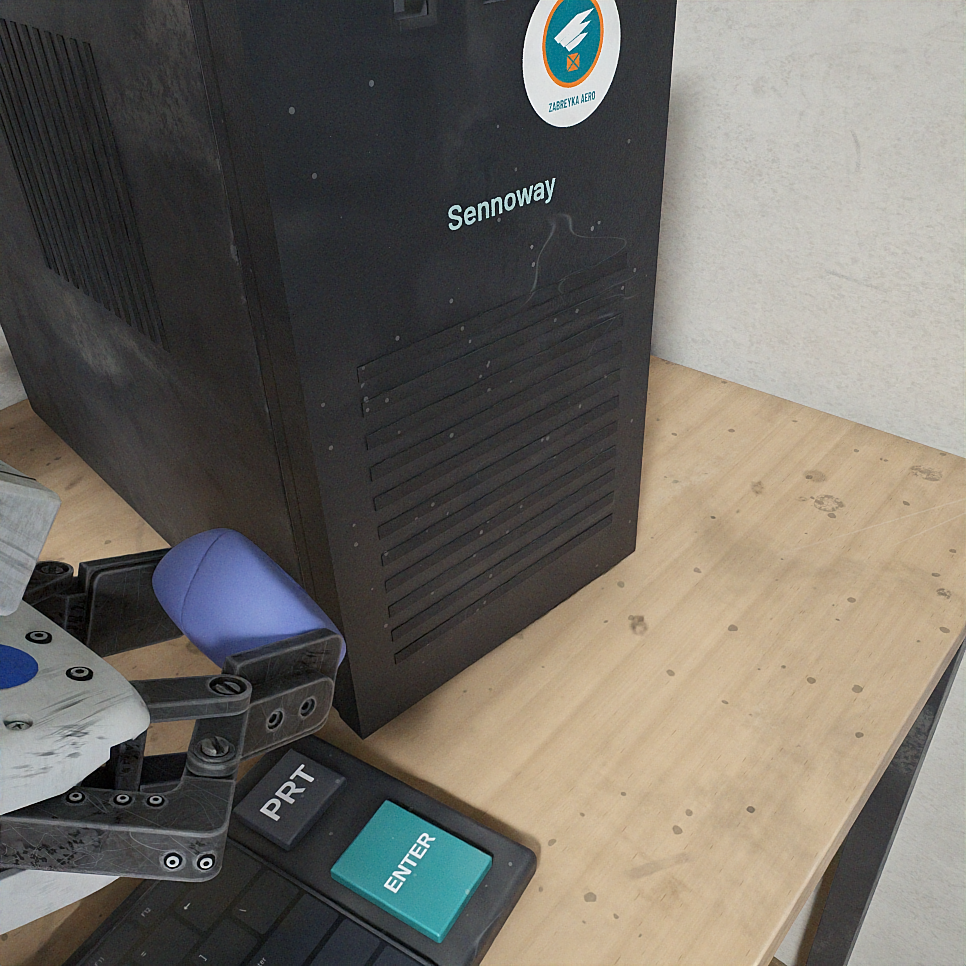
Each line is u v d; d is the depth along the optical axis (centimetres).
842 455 58.6
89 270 42.5
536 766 40.3
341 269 29.6
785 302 63.4
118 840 18.7
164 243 34.4
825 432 60.9
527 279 35.7
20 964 34.1
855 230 58.0
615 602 48.5
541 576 45.2
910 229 55.7
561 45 31.9
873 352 60.9
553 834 37.6
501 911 33.5
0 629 21.8
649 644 45.9
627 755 40.6
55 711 19.4
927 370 59.1
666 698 43.1
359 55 26.9
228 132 27.0
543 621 47.6
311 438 31.6
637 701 43.0
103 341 45.5
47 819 18.4
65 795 19.2
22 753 18.2
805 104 56.4
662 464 58.6
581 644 46.1
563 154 34.2
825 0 53.0
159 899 33.9
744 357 67.7
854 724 41.4
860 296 59.7
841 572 49.7
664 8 34.7
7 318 59.3
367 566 36.3
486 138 31.4
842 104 55.0
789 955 98.3
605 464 44.9
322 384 31.0
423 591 39.3
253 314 30.9
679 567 50.5
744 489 56.1
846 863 76.7
